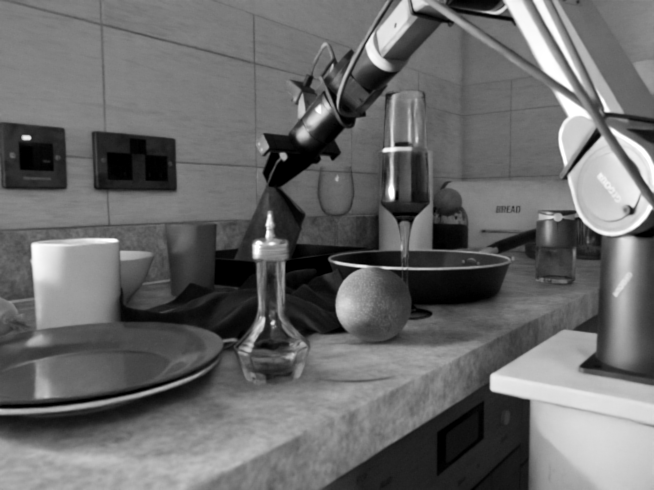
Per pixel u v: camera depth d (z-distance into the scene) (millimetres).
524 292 806
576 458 357
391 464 439
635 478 332
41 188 794
